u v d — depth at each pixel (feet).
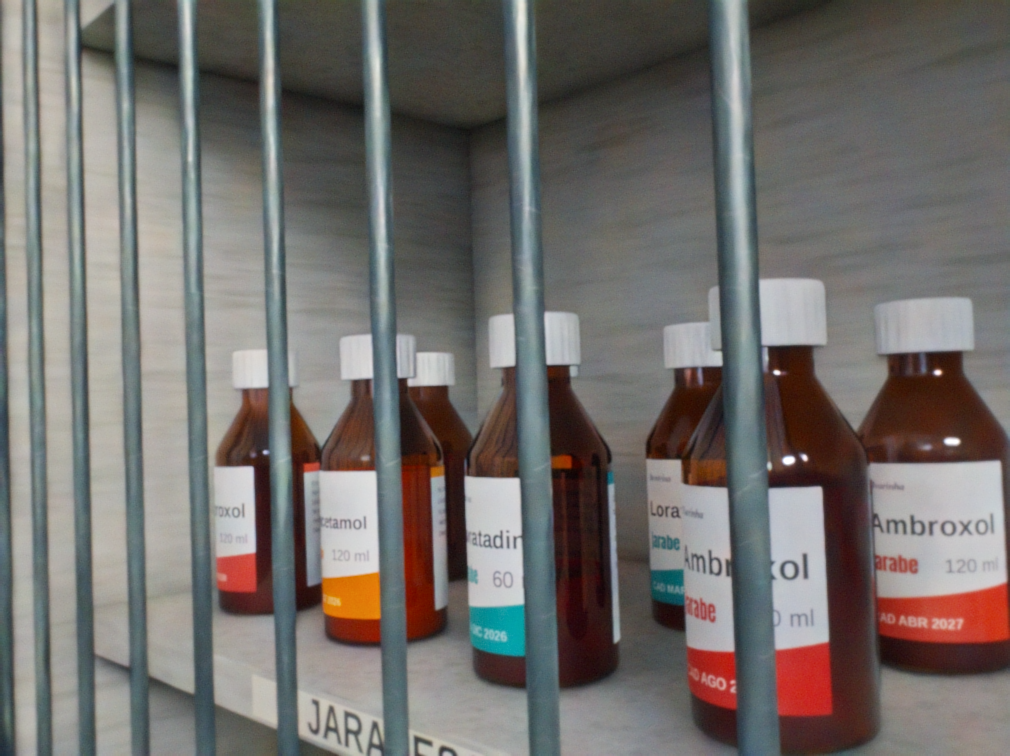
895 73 1.541
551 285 2.092
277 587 0.793
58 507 1.631
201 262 0.914
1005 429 1.423
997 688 1.019
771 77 1.702
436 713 1.001
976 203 1.452
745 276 0.475
